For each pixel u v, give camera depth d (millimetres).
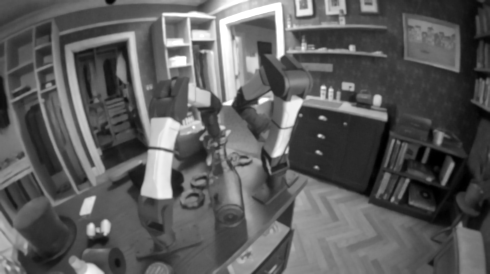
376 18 1219
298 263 1071
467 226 590
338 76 1781
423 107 1219
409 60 1152
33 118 978
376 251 1000
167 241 368
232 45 2881
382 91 1497
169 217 368
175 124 417
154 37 2325
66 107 1487
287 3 1778
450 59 817
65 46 1343
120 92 3445
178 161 811
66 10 1107
